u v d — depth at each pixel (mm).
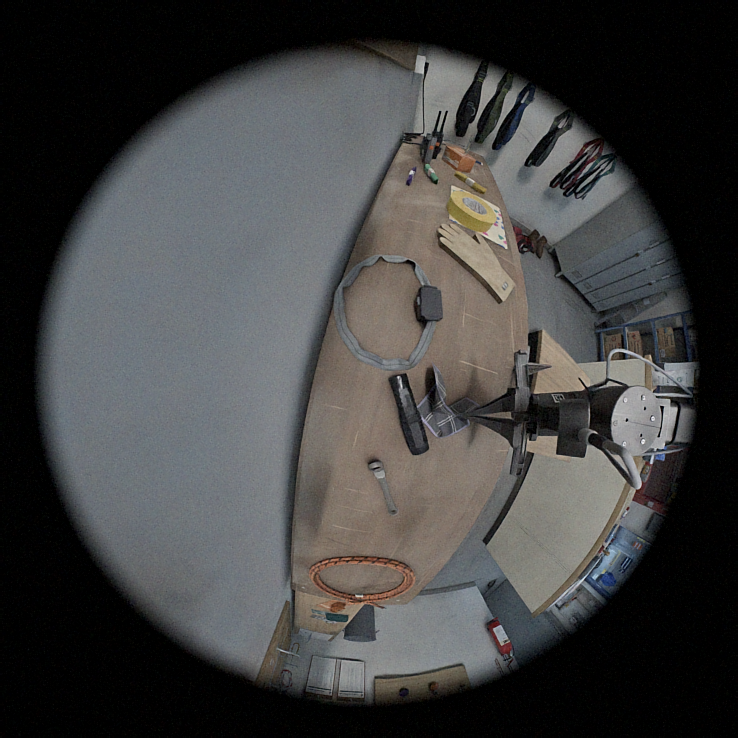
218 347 91
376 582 256
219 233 57
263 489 179
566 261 827
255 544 141
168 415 54
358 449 275
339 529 267
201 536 59
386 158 286
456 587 871
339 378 279
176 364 58
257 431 162
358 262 287
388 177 301
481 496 267
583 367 600
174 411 58
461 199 252
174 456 55
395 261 285
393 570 259
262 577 139
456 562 936
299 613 311
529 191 595
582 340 1012
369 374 279
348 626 418
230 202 50
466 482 269
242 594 75
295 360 235
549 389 282
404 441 274
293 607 352
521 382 154
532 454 919
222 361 98
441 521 266
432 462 272
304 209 122
